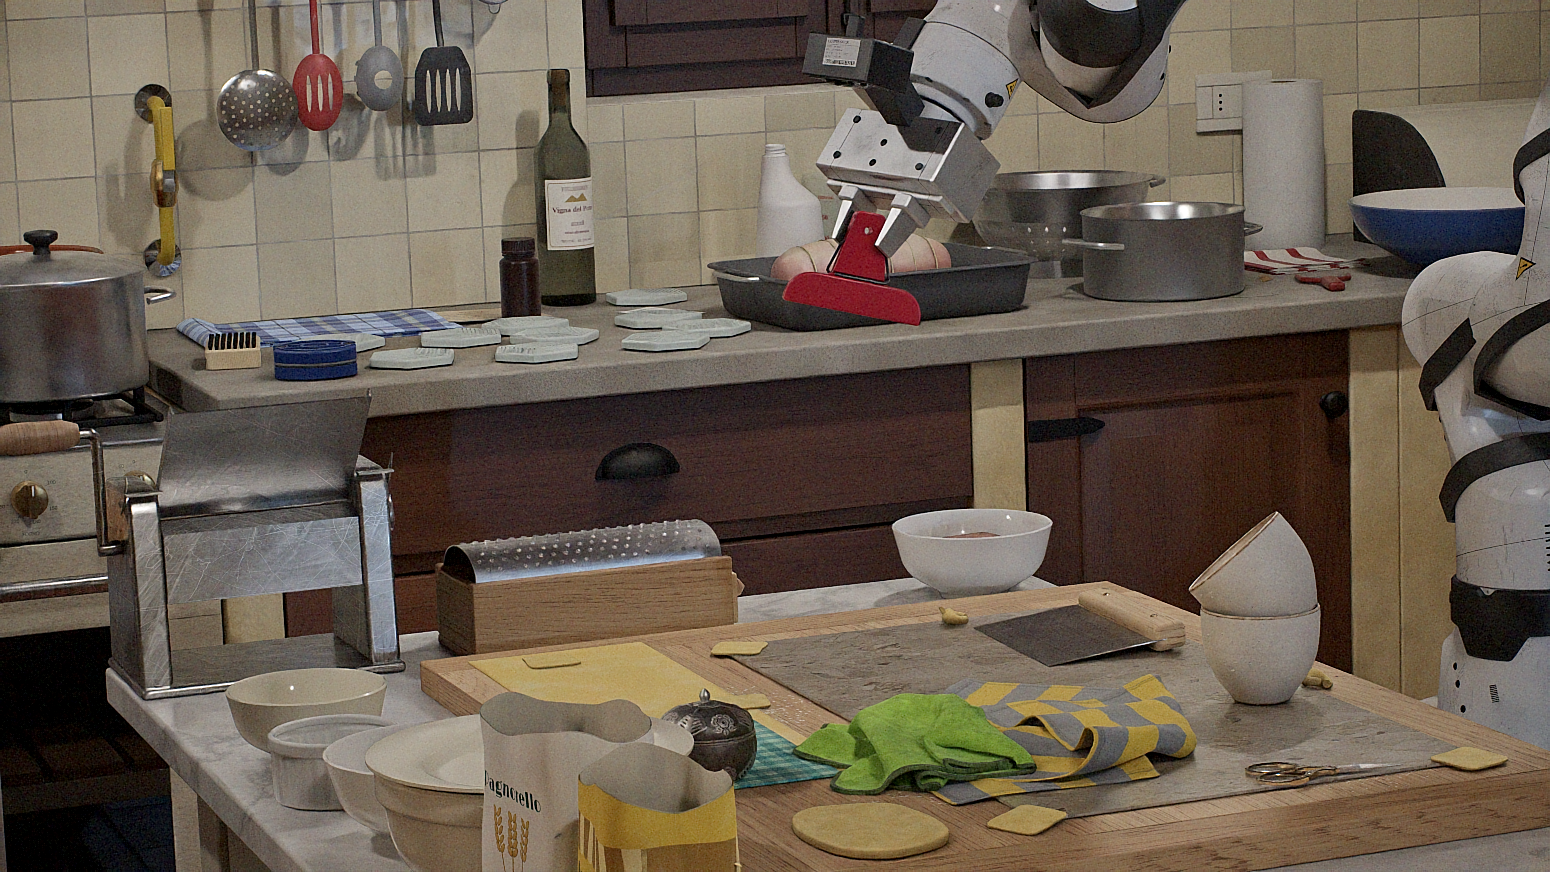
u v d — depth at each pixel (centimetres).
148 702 292.7
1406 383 481.6
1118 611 290.7
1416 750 253.2
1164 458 470.8
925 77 279.3
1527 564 289.5
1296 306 471.0
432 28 490.6
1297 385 476.1
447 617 307.1
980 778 248.8
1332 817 238.5
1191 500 473.0
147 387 461.7
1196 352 470.3
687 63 515.7
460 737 236.8
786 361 447.6
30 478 419.6
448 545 438.9
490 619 300.7
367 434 433.6
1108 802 242.8
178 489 294.3
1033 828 237.2
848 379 454.0
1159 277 474.3
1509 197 504.2
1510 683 291.0
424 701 289.7
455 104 485.1
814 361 448.9
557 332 458.0
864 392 455.0
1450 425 293.5
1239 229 479.1
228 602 430.5
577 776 204.5
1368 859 237.5
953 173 276.3
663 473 444.6
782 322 461.3
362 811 245.3
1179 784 246.6
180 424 287.6
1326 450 478.8
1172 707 260.3
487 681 284.9
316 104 479.0
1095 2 271.4
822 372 449.4
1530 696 290.6
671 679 282.9
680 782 201.8
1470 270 293.0
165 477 292.6
